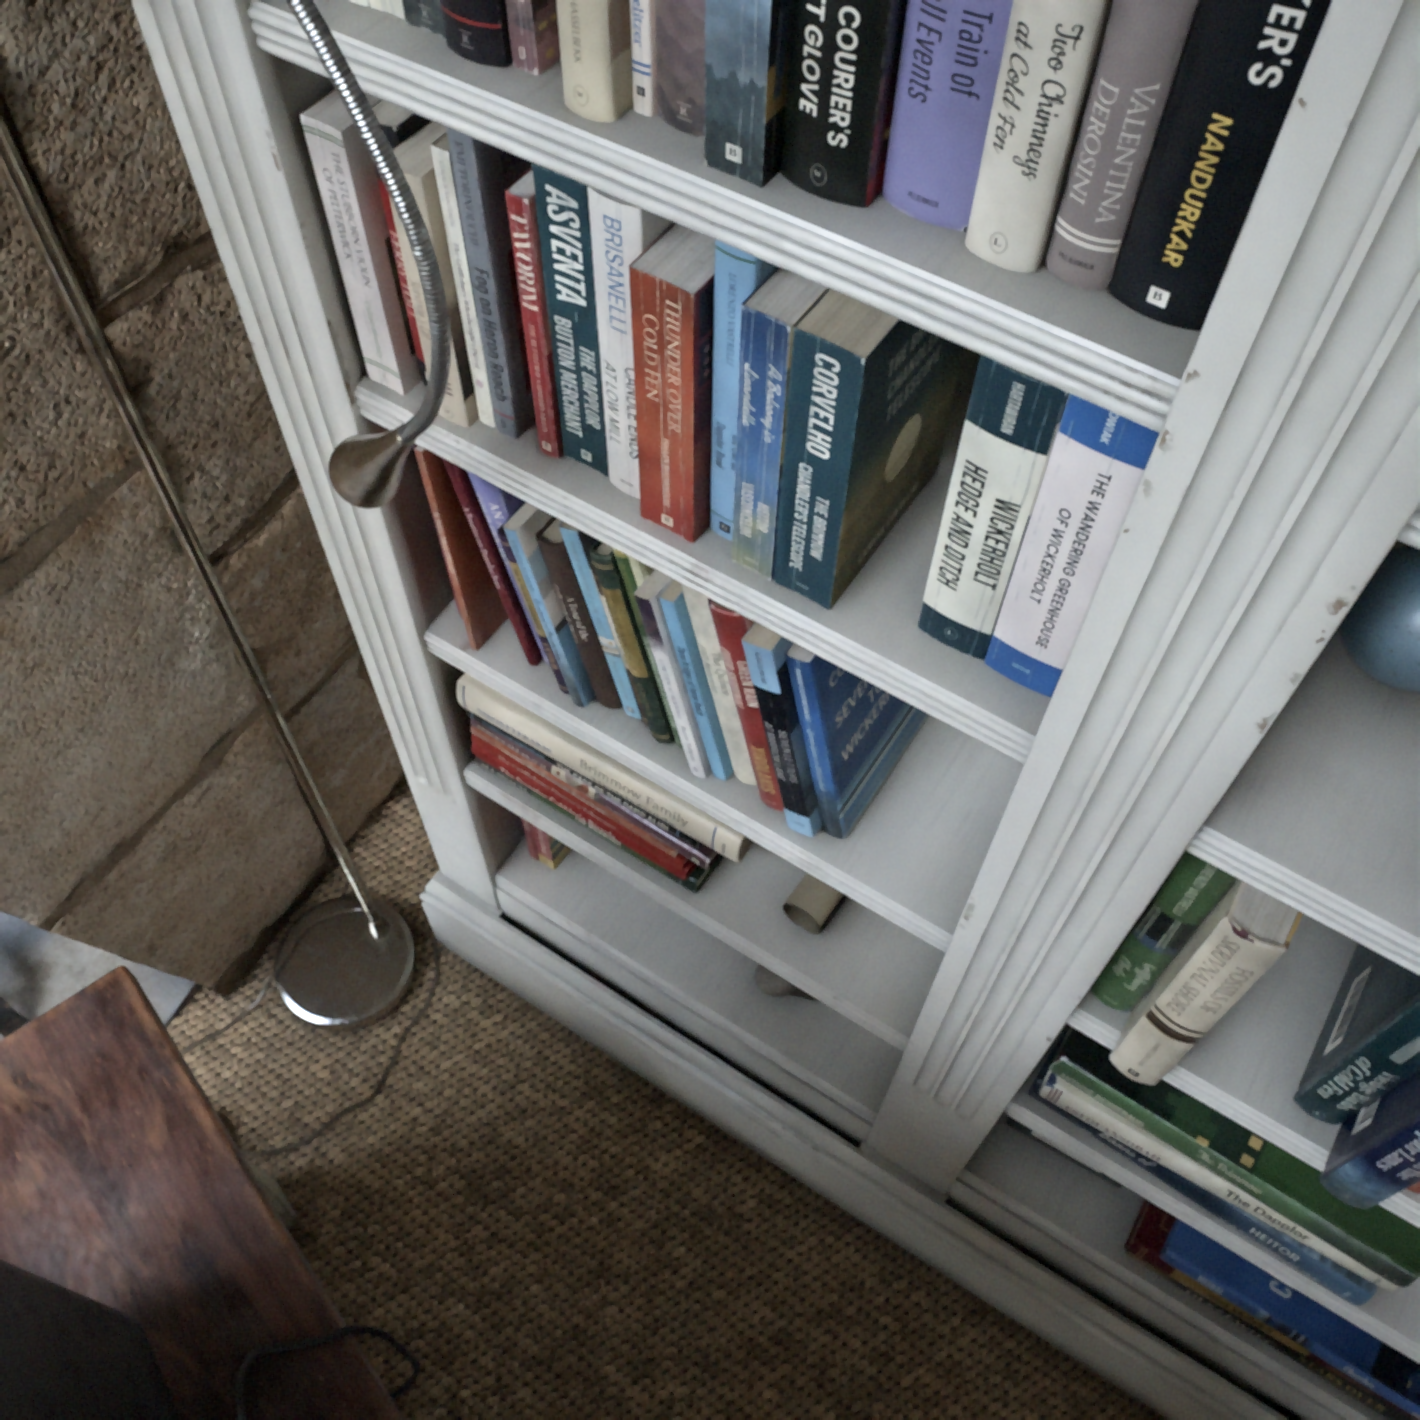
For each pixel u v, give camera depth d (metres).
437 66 0.586
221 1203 1.033
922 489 0.784
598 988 1.434
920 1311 1.415
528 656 1.019
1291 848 0.658
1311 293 0.422
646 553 0.771
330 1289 1.421
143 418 1.010
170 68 0.677
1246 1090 0.855
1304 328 0.432
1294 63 0.405
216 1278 1.003
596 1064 1.559
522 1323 1.405
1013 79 0.455
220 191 0.742
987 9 0.450
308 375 0.833
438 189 0.673
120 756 1.187
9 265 0.831
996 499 0.620
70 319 0.898
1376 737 0.694
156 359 0.992
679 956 1.367
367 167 0.696
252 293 0.803
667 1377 1.378
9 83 0.773
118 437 0.989
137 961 1.385
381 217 0.725
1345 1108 0.814
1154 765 0.637
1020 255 0.506
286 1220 1.430
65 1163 1.047
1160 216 0.467
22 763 1.081
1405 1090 0.755
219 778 1.344
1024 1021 0.933
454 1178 1.487
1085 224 0.486
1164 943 0.789
